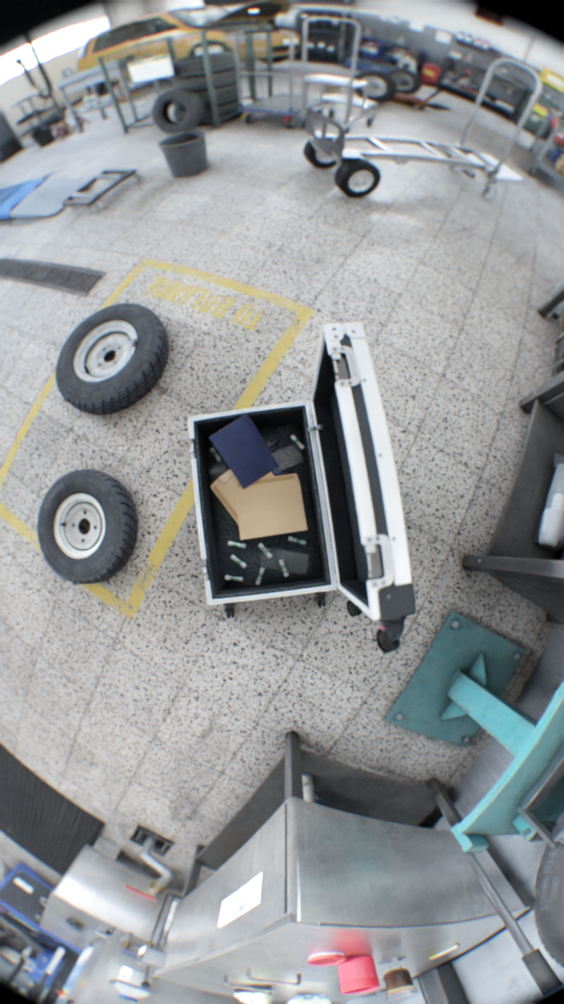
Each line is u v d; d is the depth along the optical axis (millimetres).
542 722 409
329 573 877
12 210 1163
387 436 531
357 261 1160
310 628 1045
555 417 981
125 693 1024
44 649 1034
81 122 1376
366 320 1133
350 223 1185
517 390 1113
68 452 1095
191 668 1034
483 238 1193
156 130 1340
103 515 982
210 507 982
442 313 1139
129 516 1001
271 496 985
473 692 877
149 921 559
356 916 285
